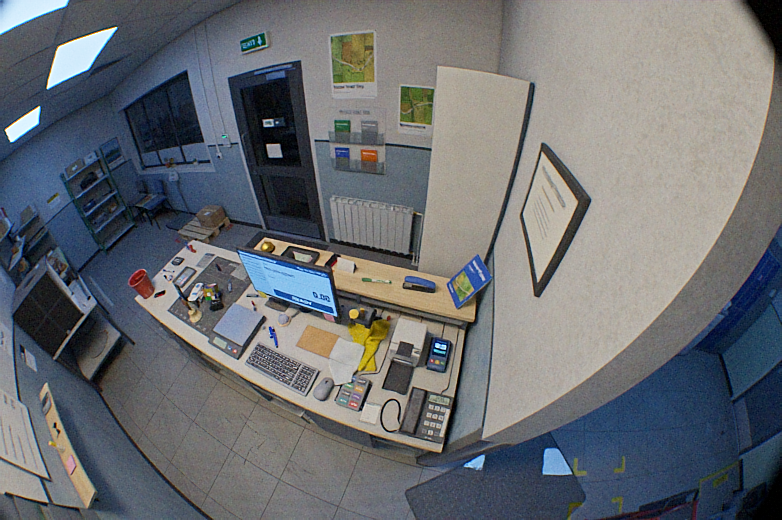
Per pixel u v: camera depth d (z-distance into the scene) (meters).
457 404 0.910
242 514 1.046
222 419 1.573
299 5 1.341
